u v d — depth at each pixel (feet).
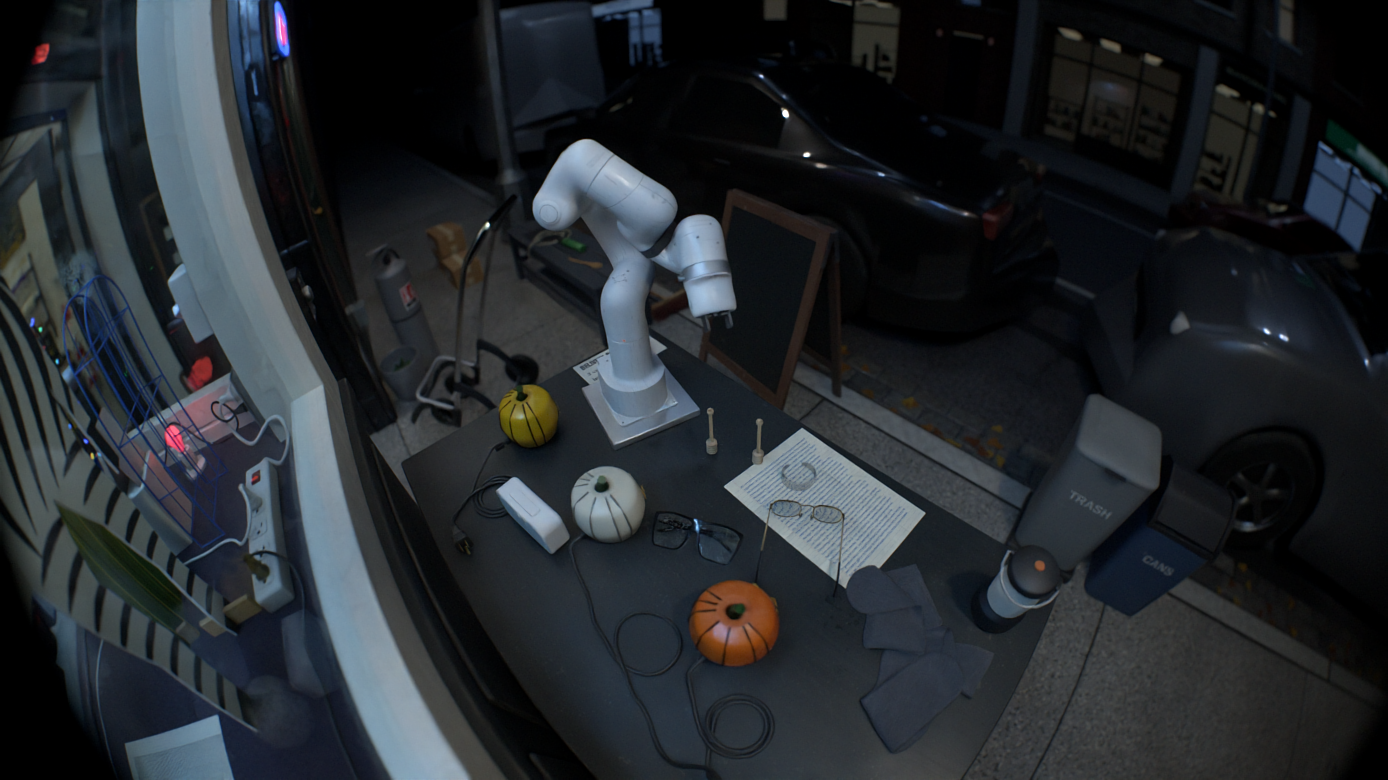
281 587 0.998
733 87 8.583
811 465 2.704
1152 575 3.237
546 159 14.584
